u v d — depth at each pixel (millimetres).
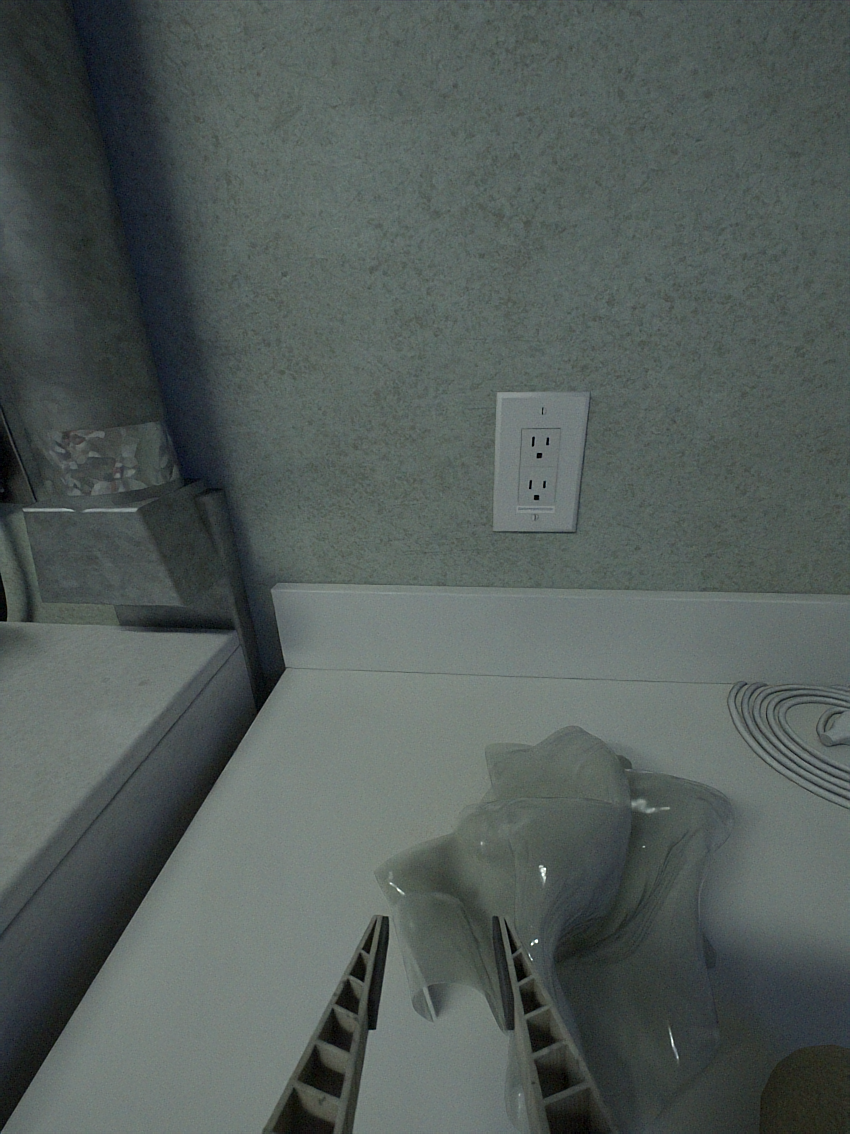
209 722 440
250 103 342
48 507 380
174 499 414
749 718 436
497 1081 224
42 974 268
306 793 379
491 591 478
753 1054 230
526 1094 99
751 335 376
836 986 254
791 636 461
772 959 267
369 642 508
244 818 359
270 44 327
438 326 393
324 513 473
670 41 308
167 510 403
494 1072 227
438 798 372
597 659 492
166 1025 245
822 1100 170
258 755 416
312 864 325
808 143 323
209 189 366
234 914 296
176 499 416
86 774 318
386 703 476
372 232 369
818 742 415
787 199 338
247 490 470
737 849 327
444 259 373
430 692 490
